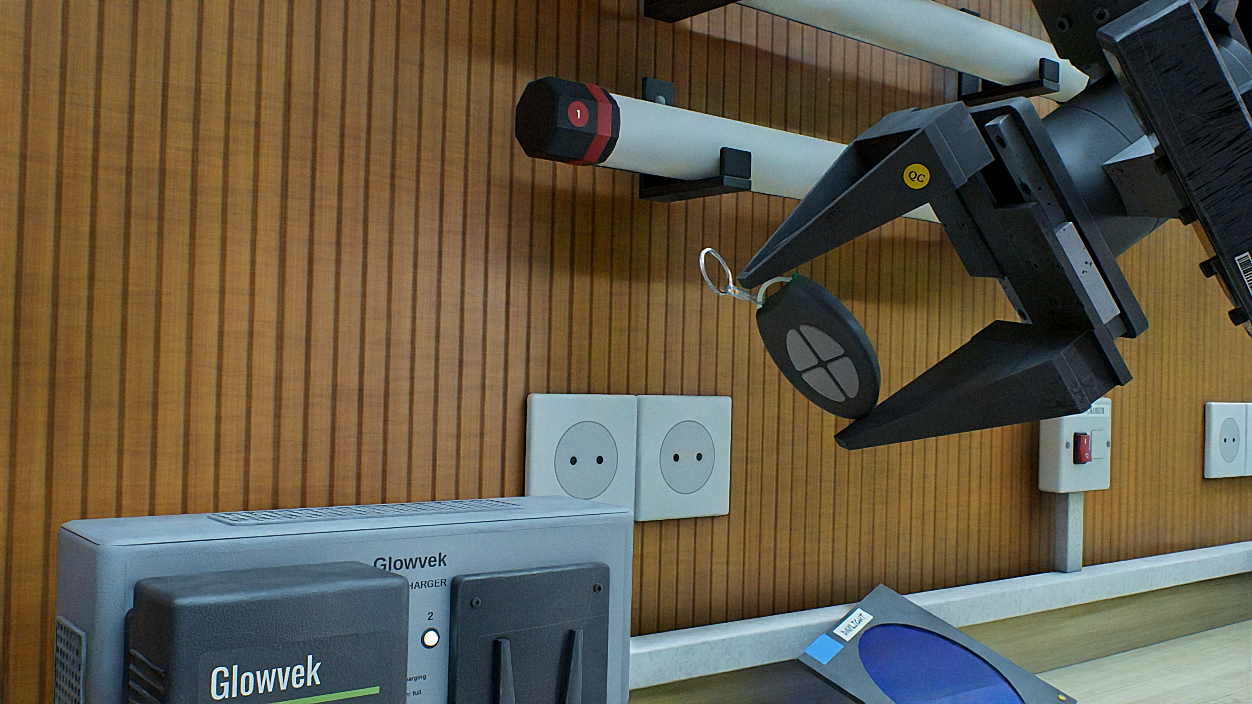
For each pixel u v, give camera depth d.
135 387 0.581
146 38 0.584
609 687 0.608
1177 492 1.254
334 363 0.648
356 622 0.450
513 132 0.721
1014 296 0.491
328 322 0.645
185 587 0.428
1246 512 1.359
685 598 0.811
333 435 0.648
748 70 0.847
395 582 0.461
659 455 0.784
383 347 0.666
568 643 0.582
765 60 0.858
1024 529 1.071
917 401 0.468
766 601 0.861
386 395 0.668
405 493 0.676
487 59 0.709
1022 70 0.920
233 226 0.612
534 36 0.730
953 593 0.947
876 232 0.938
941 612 0.914
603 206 0.765
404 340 0.675
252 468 0.619
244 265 0.616
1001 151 0.431
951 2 0.999
